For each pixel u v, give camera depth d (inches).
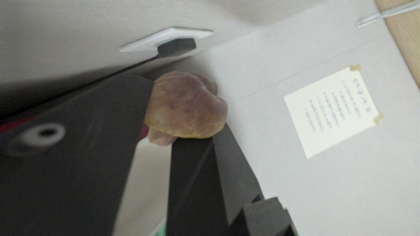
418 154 15.11
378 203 14.35
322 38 16.72
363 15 17.26
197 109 2.82
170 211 2.25
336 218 14.07
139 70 12.96
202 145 2.92
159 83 2.91
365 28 17.02
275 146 14.90
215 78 15.77
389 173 14.78
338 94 15.80
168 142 2.97
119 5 4.37
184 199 2.32
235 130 15.04
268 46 16.43
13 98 7.70
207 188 2.33
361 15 17.25
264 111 15.38
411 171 14.85
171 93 2.73
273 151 14.83
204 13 7.26
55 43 4.84
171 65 15.87
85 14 4.17
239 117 15.24
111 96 1.99
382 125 15.45
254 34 16.60
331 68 16.23
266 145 14.90
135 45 6.98
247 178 2.89
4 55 4.42
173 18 6.47
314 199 14.27
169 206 2.31
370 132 15.32
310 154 14.76
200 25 8.58
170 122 2.41
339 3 17.42
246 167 3.12
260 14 11.55
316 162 14.77
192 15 6.94
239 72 15.93
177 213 2.21
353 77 16.09
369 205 14.31
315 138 15.06
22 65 5.26
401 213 14.27
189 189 2.40
